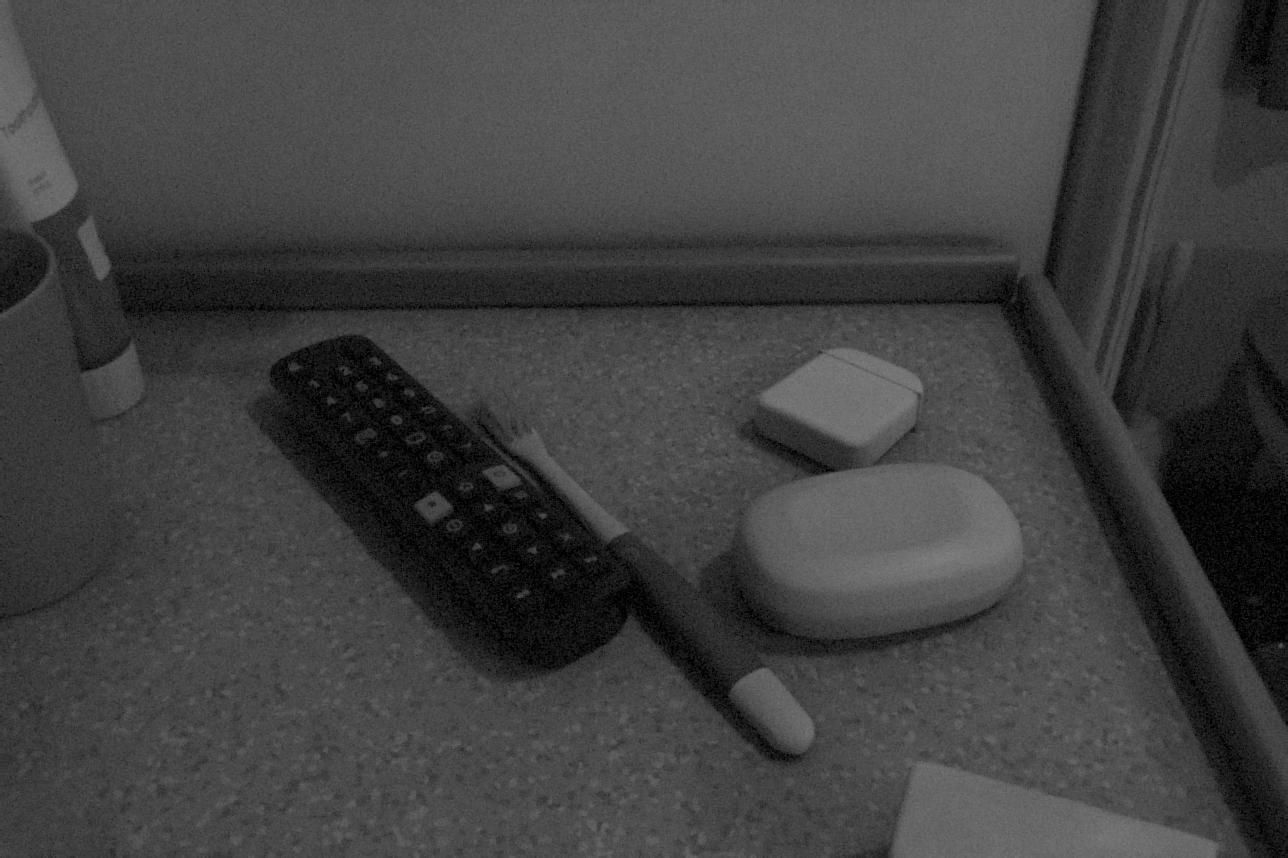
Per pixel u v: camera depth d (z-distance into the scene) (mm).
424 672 365
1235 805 325
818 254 518
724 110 502
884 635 374
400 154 513
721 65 492
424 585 394
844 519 376
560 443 453
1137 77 489
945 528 371
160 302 525
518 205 526
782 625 367
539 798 329
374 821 323
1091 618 379
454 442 421
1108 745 341
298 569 400
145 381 488
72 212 428
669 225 532
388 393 444
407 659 369
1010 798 289
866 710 351
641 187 522
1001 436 453
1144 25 477
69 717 352
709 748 341
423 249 538
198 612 385
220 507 426
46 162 418
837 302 528
